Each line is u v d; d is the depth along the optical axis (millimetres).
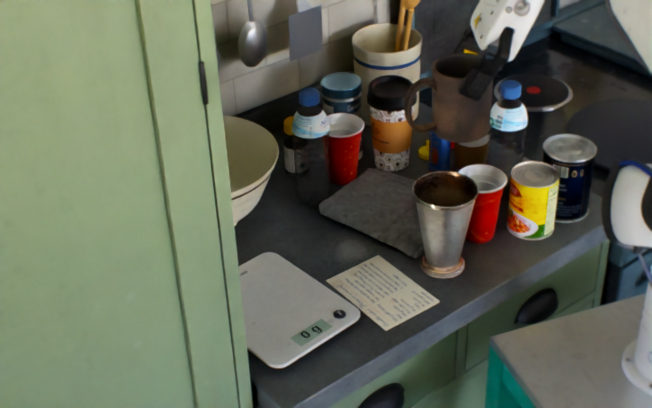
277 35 1845
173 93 1066
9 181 997
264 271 1541
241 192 1543
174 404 1289
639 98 2032
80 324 1133
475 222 1581
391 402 1478
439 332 1469
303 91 1618
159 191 1122
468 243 1610
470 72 1280
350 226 1650
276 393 1349
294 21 1772
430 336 1458
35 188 1019
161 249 1161
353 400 1452
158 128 1074
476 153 1723
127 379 1217
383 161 1788
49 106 989
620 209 1134
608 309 1504
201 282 1213
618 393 1360
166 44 1033
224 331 1276
